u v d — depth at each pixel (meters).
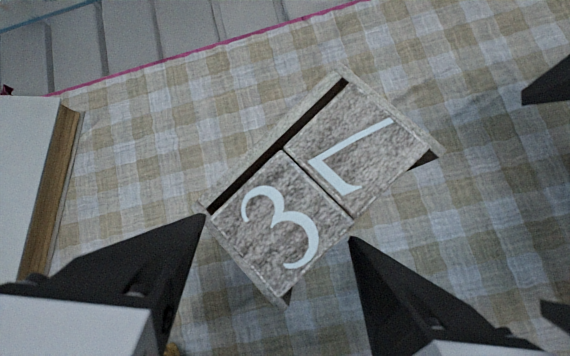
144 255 0.084
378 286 0.101
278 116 0.206
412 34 0.203
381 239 0.180
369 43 0.206
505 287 0.166
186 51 0.228
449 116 0.188
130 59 0.234
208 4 0.234
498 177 0.177
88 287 0.066
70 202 0.216
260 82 0.213
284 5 0.224
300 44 0.214
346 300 0.176
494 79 0.189
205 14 0.232
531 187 0.174
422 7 0.206
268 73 0.213
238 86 0.215
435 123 0.189
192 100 0.218
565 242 0.166
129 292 0.068
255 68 0.215
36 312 0.056
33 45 0.252
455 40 0.198
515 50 0.190
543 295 0.162
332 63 0.207
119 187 0.213
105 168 0.218
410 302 0.090
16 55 0.253
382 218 0.182
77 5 0.251
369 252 0.119
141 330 0.057
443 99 0.191
